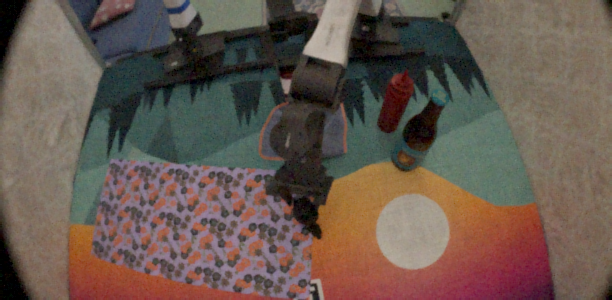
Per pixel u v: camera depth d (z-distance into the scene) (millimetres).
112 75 843
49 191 534
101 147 713
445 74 824
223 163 693
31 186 461
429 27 925
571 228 489
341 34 429
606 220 368
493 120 752
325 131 701
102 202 634
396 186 667
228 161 695
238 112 758
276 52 856
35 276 392
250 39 886
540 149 610
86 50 735
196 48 780
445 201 648
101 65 832
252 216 633
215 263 583
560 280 502
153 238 601
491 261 575
